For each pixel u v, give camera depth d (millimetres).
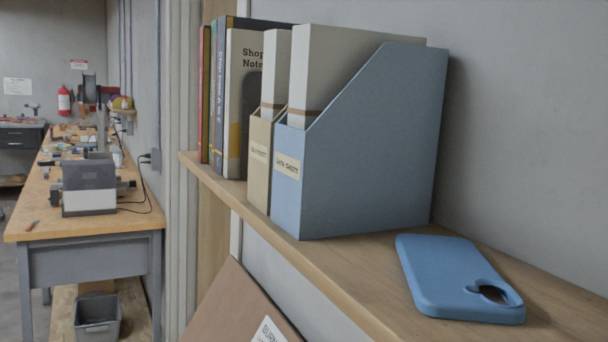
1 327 2795
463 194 500
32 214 2175
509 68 442
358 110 452
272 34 519
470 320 314
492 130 462
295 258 426
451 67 510
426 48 476
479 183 480
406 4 576
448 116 517
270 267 1025
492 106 461
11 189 5802
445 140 522
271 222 502
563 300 356
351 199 470
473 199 488
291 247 434
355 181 468
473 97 483
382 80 458
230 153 680
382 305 330
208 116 779
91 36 5959
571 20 385
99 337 2351
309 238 456
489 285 375
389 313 319
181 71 2027
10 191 5710
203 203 2158
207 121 779
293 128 451
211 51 751
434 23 532
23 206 2287
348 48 460
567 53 389
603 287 369
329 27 445
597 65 367
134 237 2183
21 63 5678
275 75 519
